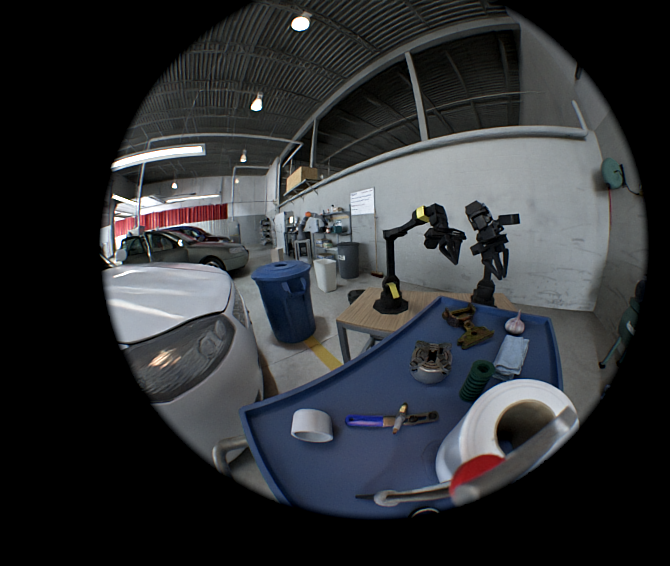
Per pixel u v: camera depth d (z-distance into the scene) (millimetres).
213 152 5095
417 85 2060
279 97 3136
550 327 225
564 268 1084
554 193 1097
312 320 1442
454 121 5471
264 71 2050
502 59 1372
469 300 868
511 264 1647
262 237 10289
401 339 366
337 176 3620
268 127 5067
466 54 1767
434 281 2501
